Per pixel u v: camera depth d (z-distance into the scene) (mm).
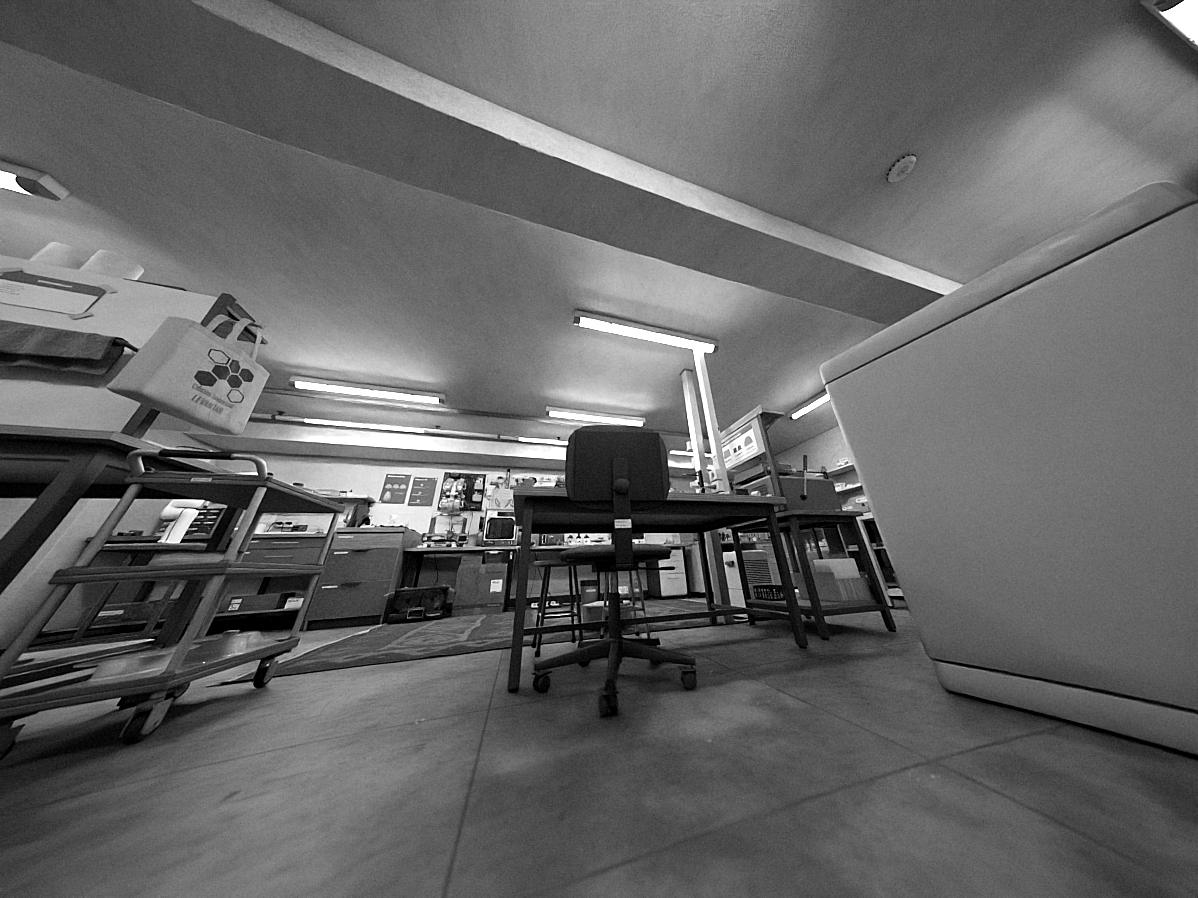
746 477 2248
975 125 1441
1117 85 1380
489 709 926
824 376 1401
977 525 922
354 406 3427
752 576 2358
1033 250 940
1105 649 735
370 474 4034
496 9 1096
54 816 645
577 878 409
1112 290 814
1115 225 833
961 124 1433
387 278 2005
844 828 470
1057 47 1264
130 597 3013
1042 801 528
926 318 1118
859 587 1830
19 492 1332
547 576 1674
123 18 1009
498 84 1248
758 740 699
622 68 1220
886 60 1243
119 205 1632
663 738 722
